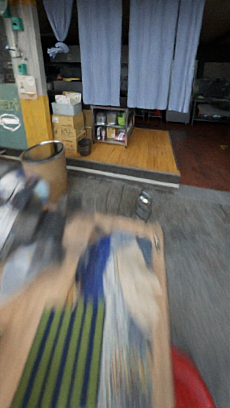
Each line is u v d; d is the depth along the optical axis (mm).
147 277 472
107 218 689
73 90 2329
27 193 261
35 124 1879
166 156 2002
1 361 343
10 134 2043
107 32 1533
